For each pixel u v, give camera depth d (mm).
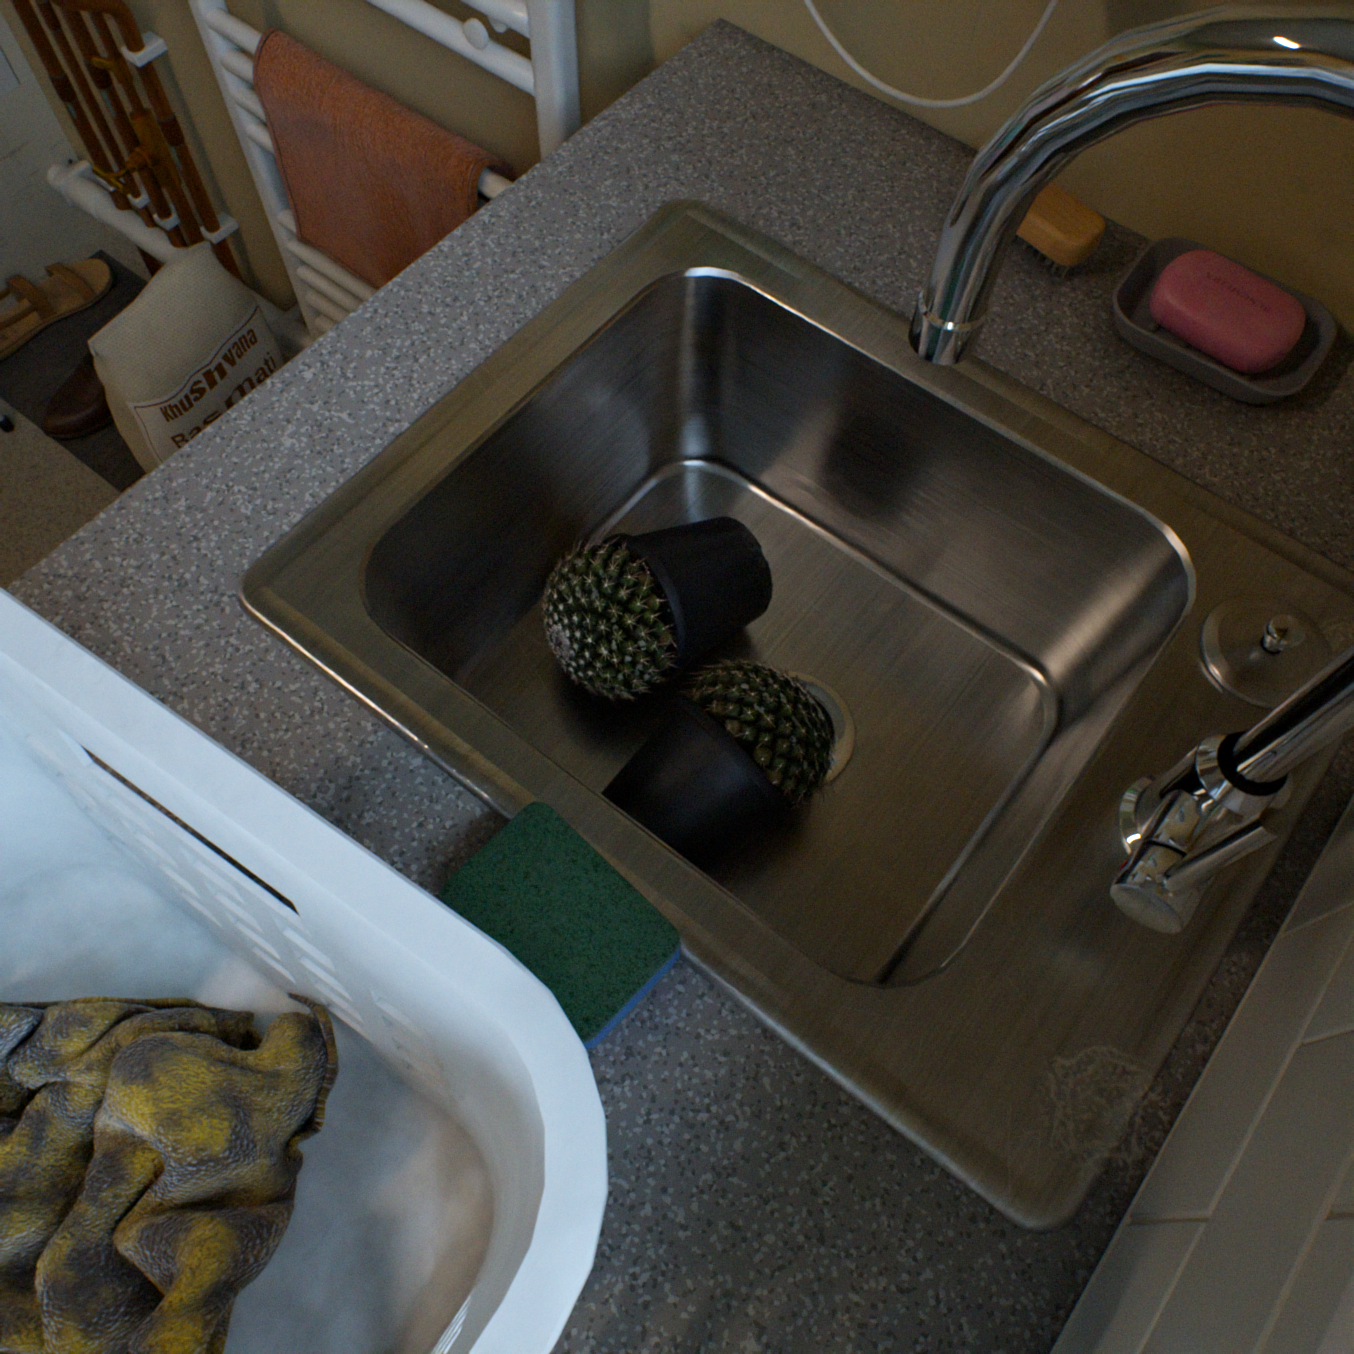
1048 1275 461
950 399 664
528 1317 245
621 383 732
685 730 651
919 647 784
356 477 623
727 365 764
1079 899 529
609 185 737
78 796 437
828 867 711
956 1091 489
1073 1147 480
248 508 617
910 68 752
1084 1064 496
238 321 1499
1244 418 664
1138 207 720
